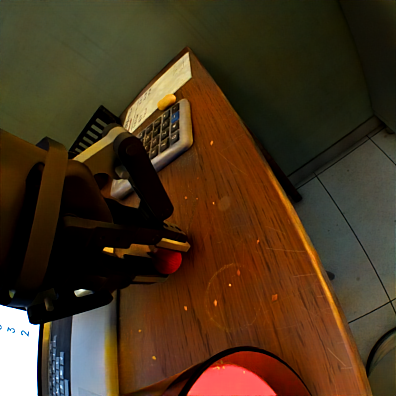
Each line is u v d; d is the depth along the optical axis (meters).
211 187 0.191
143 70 0.521
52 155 0.074
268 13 0.450
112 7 0.383
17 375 0.205
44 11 0.335
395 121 0.594
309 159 0.886
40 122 0.549
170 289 0.171
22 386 0.198
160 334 0.157
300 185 0.964
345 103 0.694
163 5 0.406
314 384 0.079
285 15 0.456
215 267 0.152
